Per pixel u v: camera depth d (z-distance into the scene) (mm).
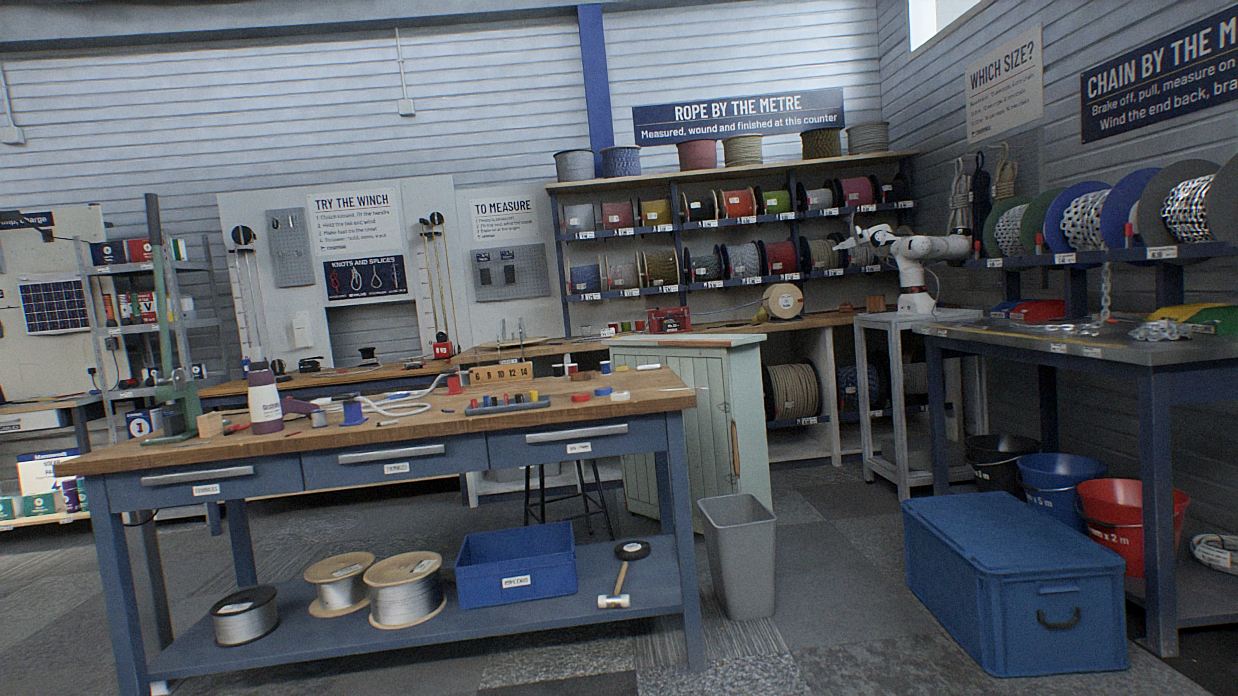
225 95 4372
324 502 4238
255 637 2112
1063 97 2920
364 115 4433
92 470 1830
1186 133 2365
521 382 2530
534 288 4404
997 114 3364
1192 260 2152
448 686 2087
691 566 1993
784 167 4142
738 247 4221
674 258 4165
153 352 4503
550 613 2078
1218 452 2368
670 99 4529
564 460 1943
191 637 2178
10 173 4348
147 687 1971
